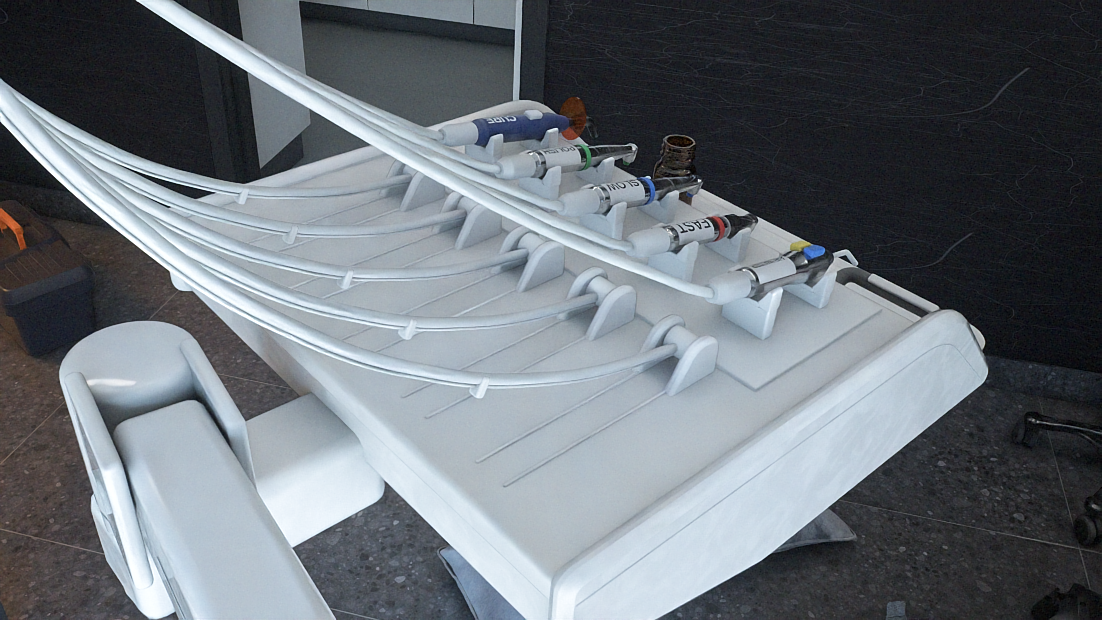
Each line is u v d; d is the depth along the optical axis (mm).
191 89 2733
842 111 2340
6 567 1980
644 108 2452
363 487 669
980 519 2241
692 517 553
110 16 2665
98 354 537
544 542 522
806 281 709
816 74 2306
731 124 2422
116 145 2902
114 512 478
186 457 473
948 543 2175
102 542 611
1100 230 2352
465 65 4375
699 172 2513
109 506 490
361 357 475
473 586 1917
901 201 2429
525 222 514
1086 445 2474
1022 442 2470
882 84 2283
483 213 760
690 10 2292
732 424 610
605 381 638
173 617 1904
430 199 819
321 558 2044
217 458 472
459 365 643
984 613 2021
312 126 3766
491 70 4343
